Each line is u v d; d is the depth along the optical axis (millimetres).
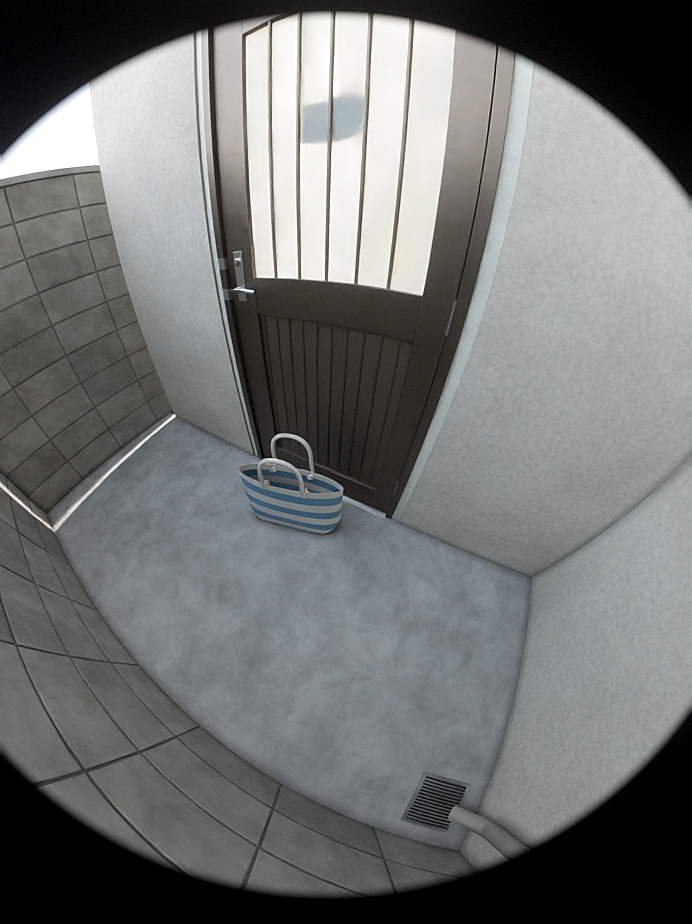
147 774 247
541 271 381
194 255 783
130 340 1359
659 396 345
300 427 1206
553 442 604
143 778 230
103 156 531
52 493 1153
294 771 505
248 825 237
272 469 1069
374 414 936
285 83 284
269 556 1115
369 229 530
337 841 261
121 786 177
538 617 800
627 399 408
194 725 562
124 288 1158
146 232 787
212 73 261
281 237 643
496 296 472
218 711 637
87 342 1102
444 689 707
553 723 399
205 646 808
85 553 1006
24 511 833
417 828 331
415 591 1006
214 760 434
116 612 836
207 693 679
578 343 423
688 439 326
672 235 155
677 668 173
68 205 614
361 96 279
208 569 1046
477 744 533
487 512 908
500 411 647
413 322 637
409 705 677
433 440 852
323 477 1048
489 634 843
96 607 829
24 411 880
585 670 427
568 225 286
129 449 1582
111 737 280
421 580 1041
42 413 986
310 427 1169
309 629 894
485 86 169
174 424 1789
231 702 668
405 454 967
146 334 1324
